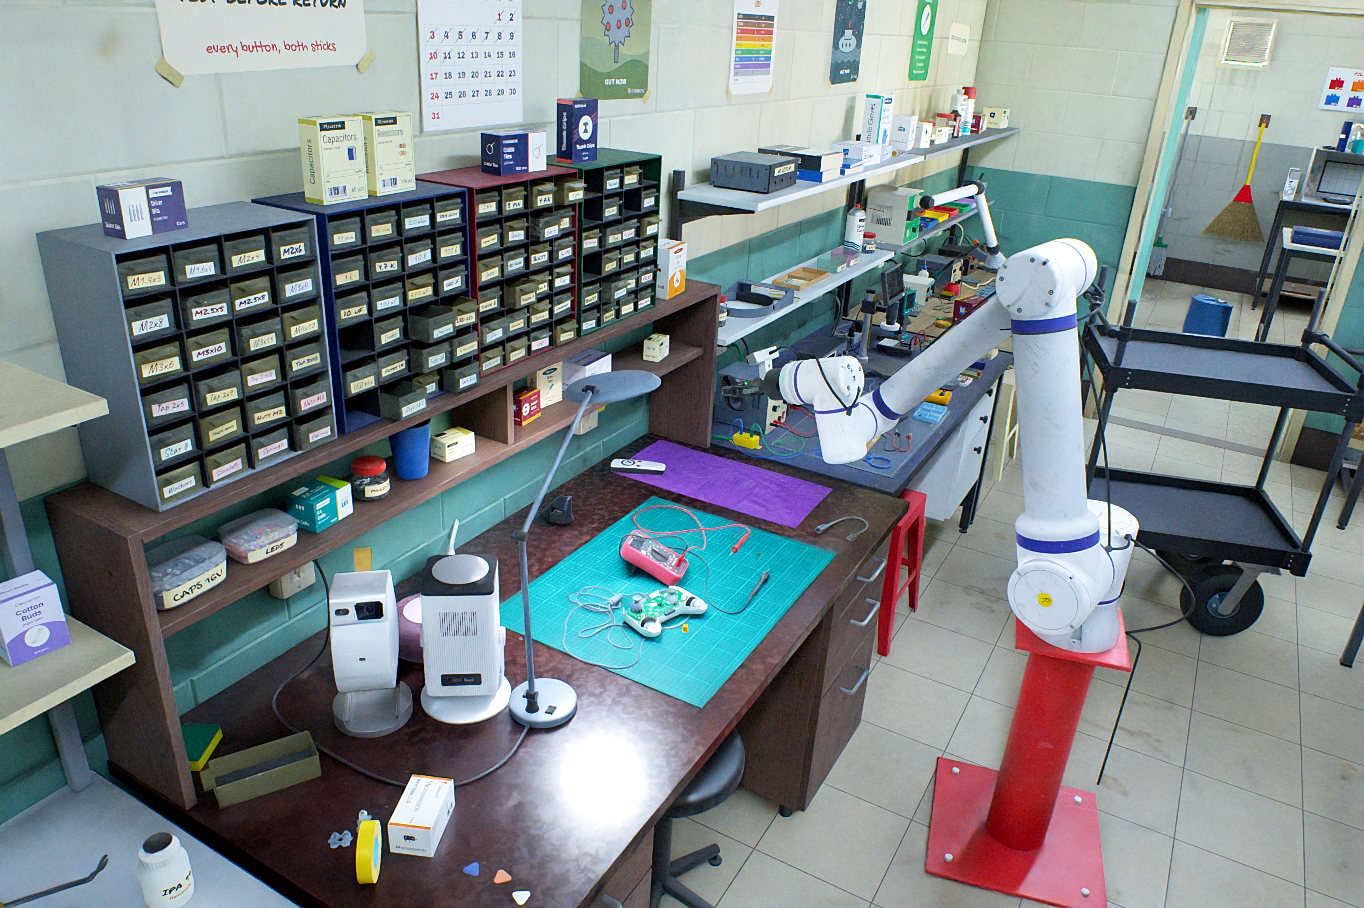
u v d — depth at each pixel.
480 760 1.503
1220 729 2.830
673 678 1.712
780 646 1.822
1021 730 2.248
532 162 1.790
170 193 1.200
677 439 2.674
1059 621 1.875
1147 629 2.082
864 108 3.377
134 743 1.385
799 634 1.861
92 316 1.170
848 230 3.486
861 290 4.089
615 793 1.455
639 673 1.720
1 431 0.957
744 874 2.260
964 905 2.210
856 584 2.250
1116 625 2.092
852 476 2.525
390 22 1.582
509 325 1.837
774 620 1.895
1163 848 2.396
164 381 1.208
